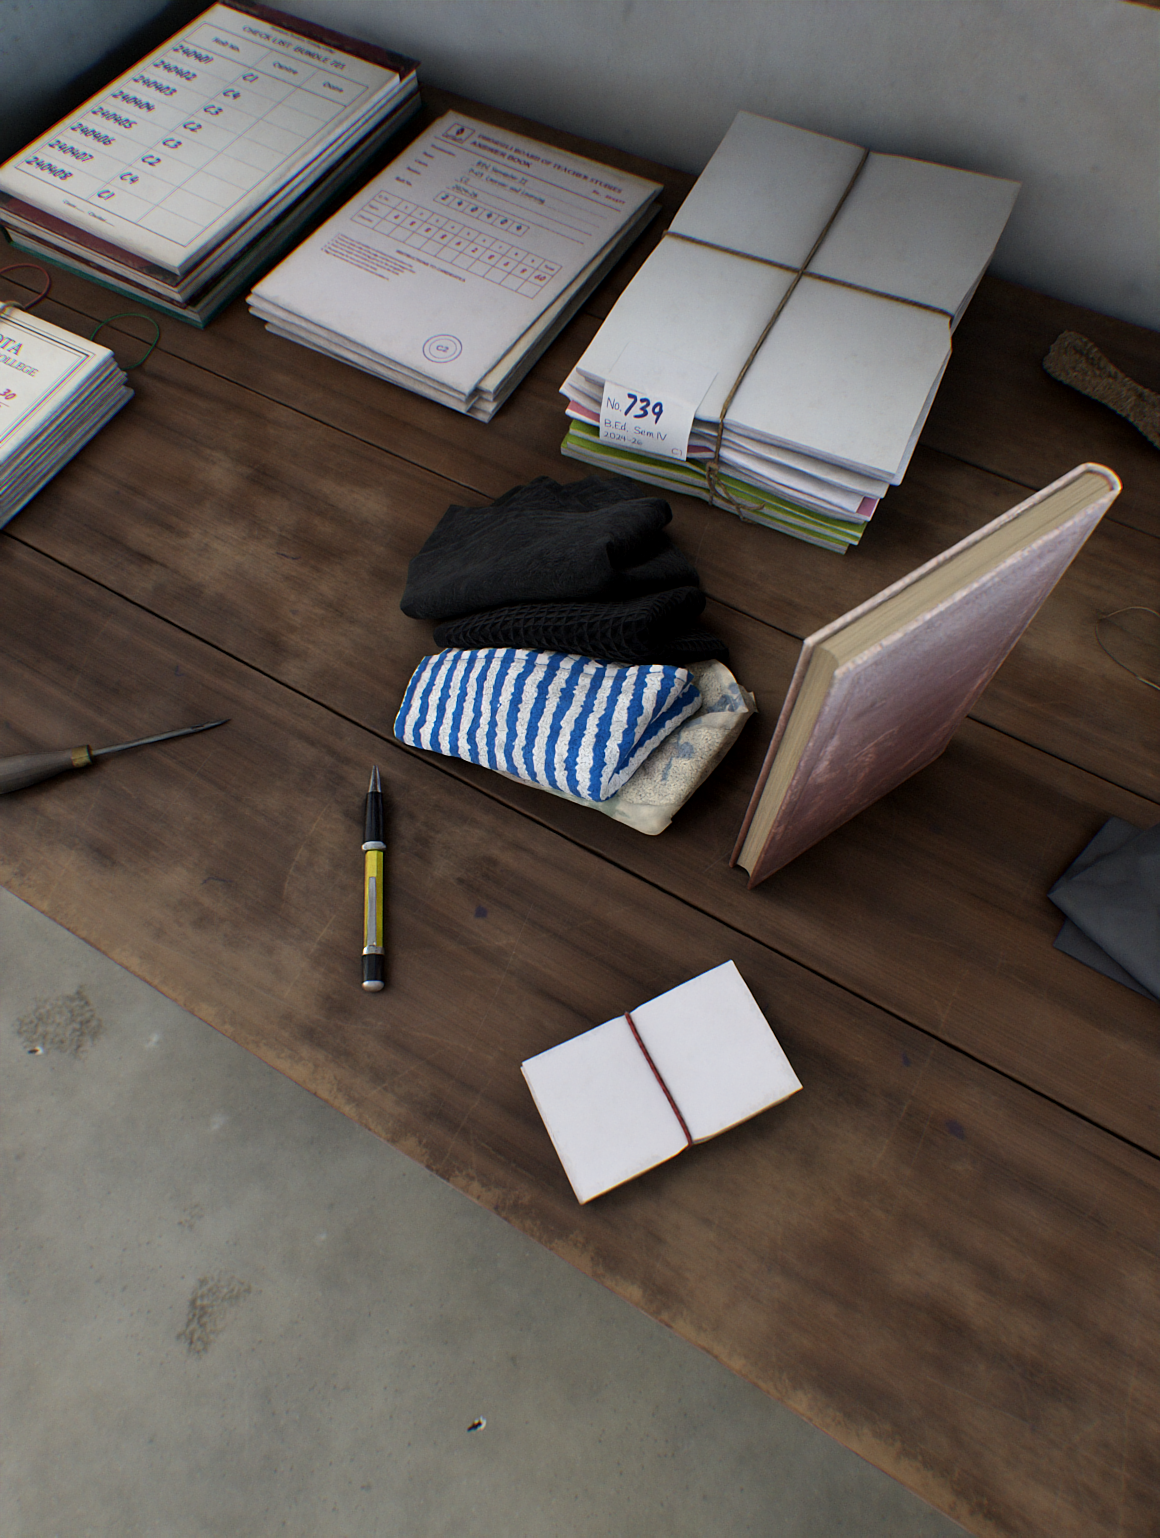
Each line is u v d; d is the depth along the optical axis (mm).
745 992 541
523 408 769
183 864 611
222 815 625
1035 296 808
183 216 801
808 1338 493
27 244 860
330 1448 1118
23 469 726
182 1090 1292
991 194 729
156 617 692
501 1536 1079
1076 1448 471
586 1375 1142
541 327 778
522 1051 557
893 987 567
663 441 668
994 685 651
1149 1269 502
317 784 633
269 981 578
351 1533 1084
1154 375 767
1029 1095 540
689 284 700
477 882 601
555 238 819
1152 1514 460
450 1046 559
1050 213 780
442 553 688
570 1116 516
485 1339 1160
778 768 482
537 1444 1114
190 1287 1192
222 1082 1295
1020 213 792
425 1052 558
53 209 809
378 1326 1169
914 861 600
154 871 610
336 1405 1135
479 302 788
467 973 577
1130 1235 509
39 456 735
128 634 687
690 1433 1115
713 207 735
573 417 712
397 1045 560
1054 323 794
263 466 750
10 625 693
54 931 1390
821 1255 509
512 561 631
